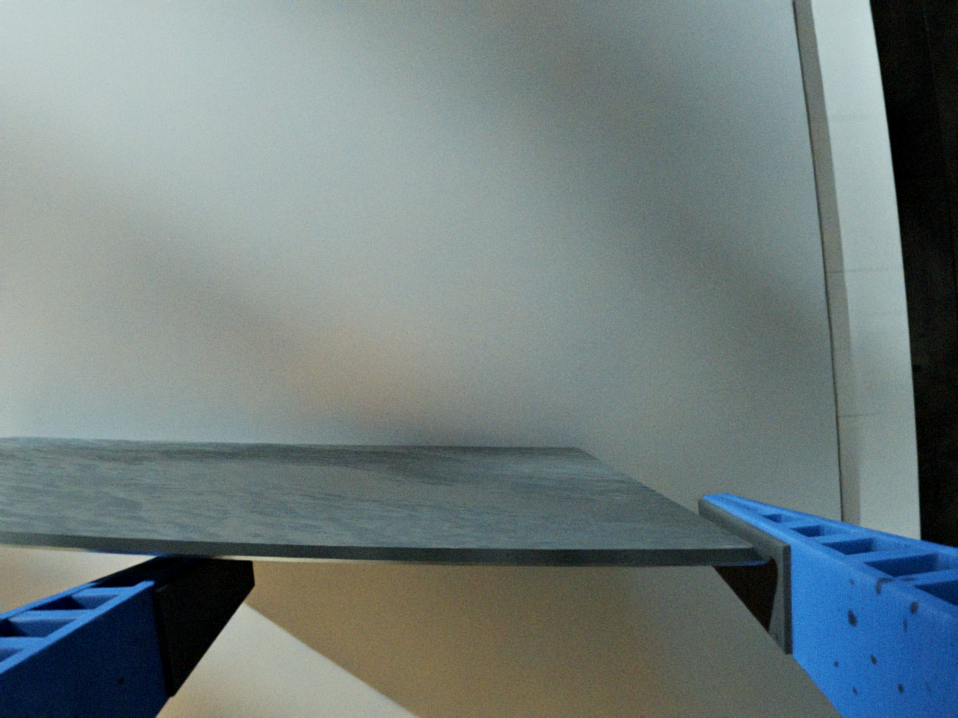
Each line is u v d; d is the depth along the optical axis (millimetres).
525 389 224
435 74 224
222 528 84
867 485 227
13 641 57
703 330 224
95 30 224
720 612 224
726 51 223
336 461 169
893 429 226
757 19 222
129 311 225
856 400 226
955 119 1063
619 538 82
